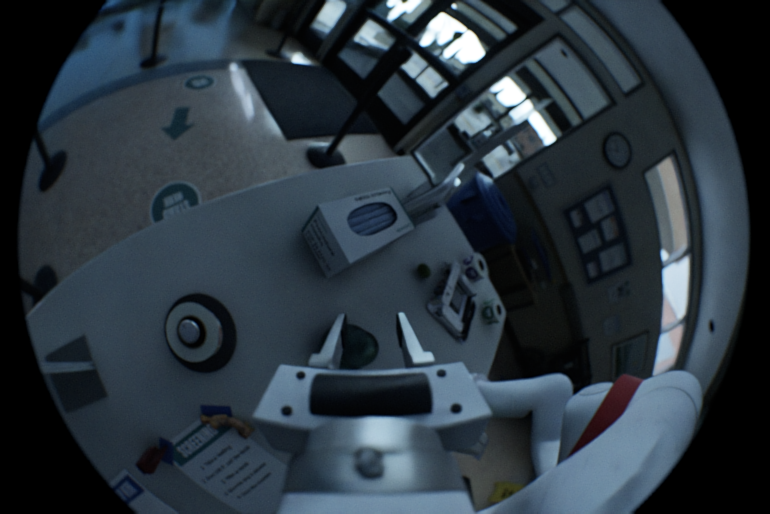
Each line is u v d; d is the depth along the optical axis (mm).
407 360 147
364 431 58
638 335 993
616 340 1236
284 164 1252
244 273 266
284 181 371
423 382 90
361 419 64
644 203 813
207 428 131
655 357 763
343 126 1271
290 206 360
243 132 1121
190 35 906
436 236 616
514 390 275
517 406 248
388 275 439
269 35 1830
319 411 77
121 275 128
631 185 873
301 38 2275
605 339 1345
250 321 244
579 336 1556
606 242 1188
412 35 1531
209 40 1095
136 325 126
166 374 131
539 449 161
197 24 989
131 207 516
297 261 329
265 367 229
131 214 513
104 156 363
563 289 1587
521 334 2094
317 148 1444
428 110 1800
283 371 106
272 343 251
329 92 1963
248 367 214
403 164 678
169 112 744
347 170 494
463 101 1567
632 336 1068
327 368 121
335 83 2147
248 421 174
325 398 81
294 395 88
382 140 2162
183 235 218
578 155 1147
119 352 88
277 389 90
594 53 600
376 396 83
